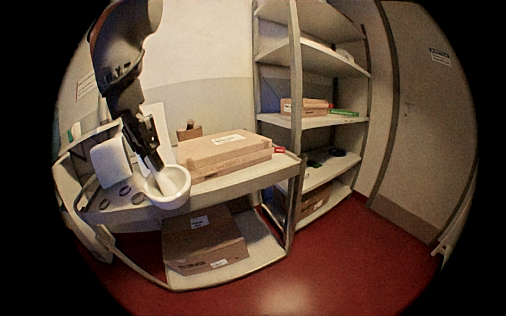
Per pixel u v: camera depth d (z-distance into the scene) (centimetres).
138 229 64.6
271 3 44.9
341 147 132.4
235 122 83.6
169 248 41.6
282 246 68.4
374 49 66.7
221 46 62.4
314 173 86.4
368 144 102.3
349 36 70.6
